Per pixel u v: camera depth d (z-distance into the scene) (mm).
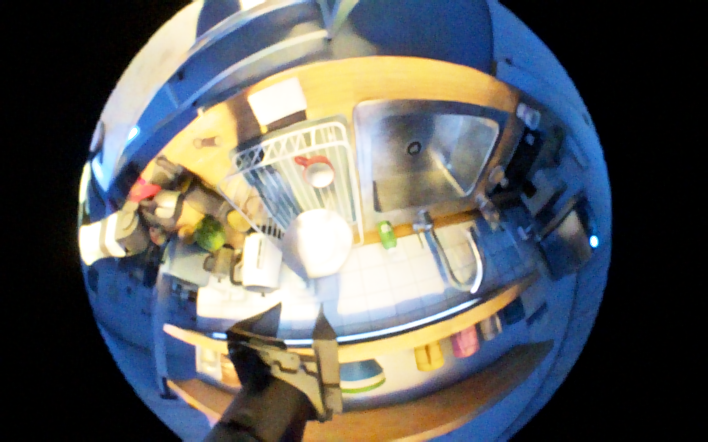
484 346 356
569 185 331
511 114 258
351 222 575
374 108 284
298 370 81
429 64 201
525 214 591
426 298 510
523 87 414
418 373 373
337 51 663
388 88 251
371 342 301
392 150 561
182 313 2158
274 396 62
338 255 420
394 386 362
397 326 476
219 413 168
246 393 58
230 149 296
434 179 640
